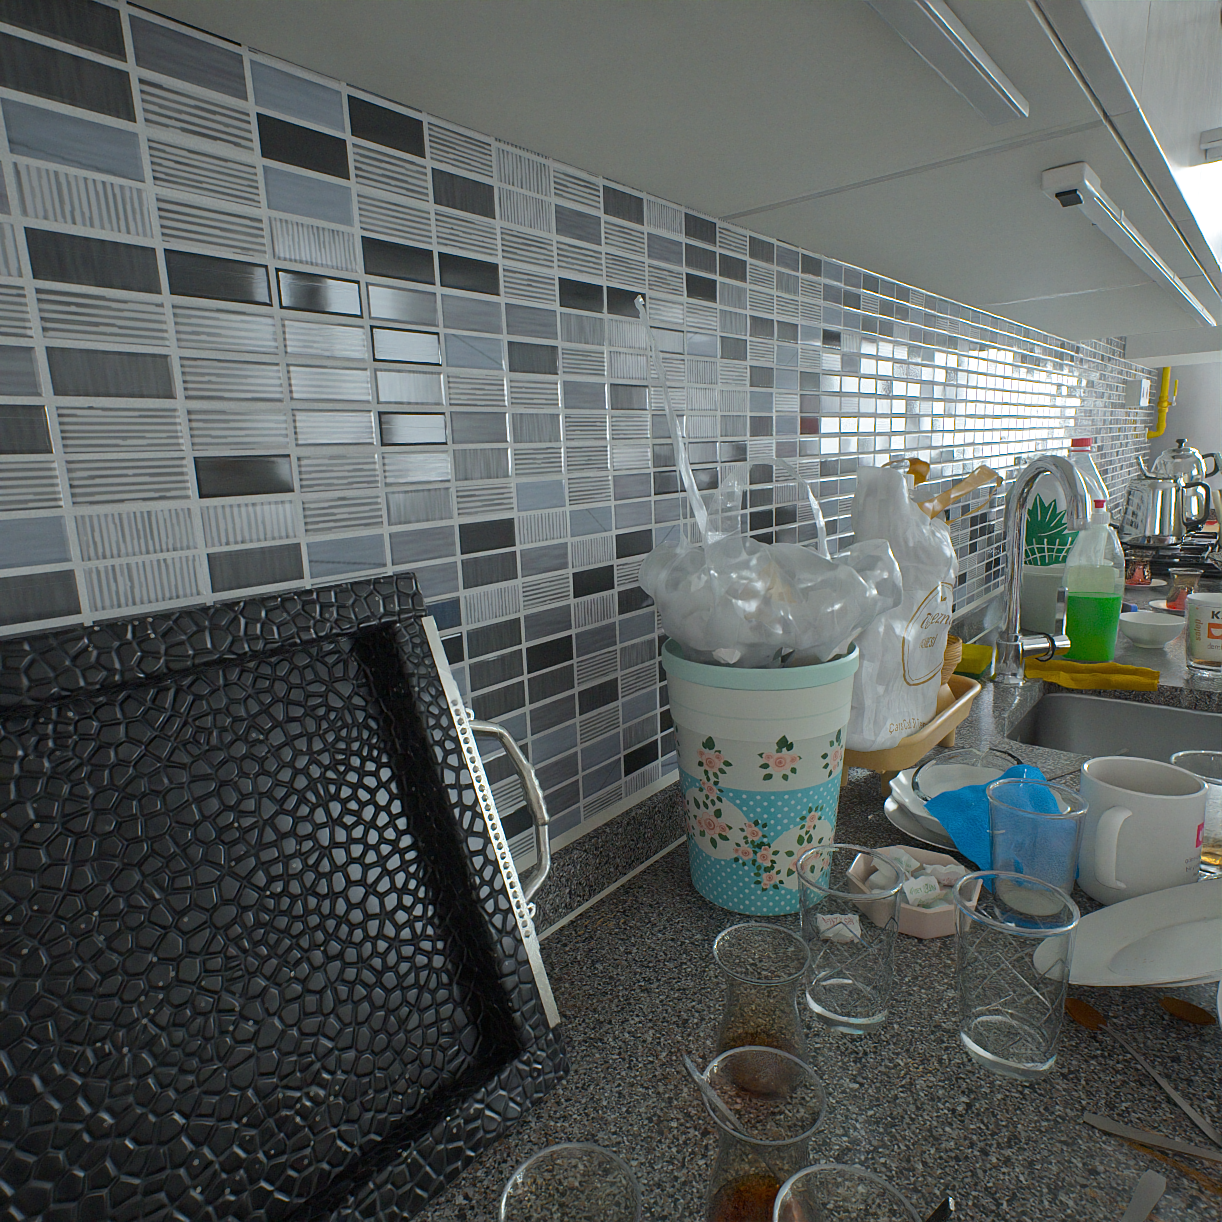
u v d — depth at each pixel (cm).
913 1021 52.8
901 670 80.2
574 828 68.2
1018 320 154.9
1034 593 151.9
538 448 60.9
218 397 42.5
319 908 42.5
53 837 35.3
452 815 46.9
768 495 89.0
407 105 49.6
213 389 42.3
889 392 112.7
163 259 39.9
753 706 59.7
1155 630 136.4
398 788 47.6
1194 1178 41.5
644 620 73.3
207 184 41.2
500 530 58.7
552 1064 47.0
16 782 34.9
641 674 73.7
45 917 34.4
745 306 81.6
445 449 54.2
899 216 78.3
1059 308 142.3
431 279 52.1
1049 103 53.4
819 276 93.3
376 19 39.7
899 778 81.0
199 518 42.3
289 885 41.7
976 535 151.6
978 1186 41.3
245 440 43.8
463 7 38.9
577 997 56.2
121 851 37.0
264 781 42.2
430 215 51.6
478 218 54.6
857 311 102.1
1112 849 60.3
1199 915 57.6
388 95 47.9
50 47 35.8
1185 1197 40.5
